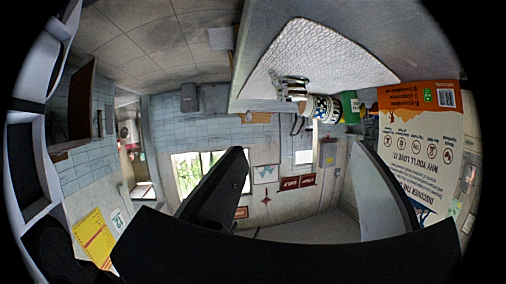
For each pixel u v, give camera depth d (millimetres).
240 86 279
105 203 888
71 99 389
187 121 2192
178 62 1117
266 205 2797
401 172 140
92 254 499
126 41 497
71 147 365
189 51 955
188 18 517
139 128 3657
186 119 2181
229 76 1776
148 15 361
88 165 720
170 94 2026
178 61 1096
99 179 857
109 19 211
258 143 2460
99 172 867
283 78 206
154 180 2246
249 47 122
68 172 472
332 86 231
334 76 175
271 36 98
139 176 4482
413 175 110
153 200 2442
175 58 1019
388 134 168
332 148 2600
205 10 474
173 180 2394
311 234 2463
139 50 682
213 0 396
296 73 189
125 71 901
